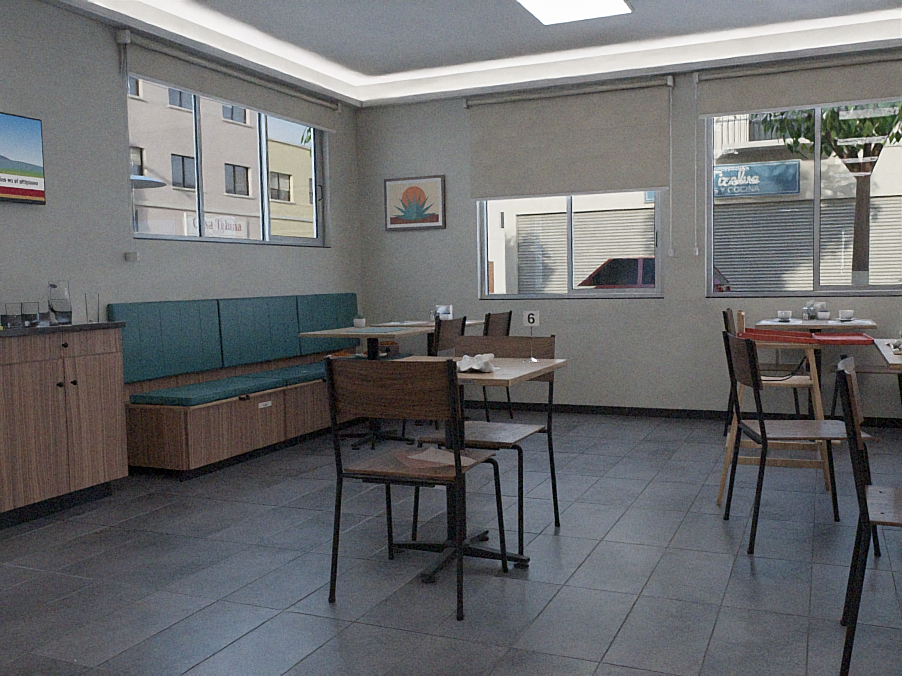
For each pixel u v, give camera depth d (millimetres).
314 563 3301
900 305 5821
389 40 5996
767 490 4269
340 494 2911
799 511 3884
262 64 6160
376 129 7328
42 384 3950
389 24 5620
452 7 5294
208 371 5619
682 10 5446
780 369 5604
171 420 4686
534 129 6726
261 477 4775
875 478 4471
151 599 2958
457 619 2722
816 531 3580
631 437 5734
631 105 6413
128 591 3039
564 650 2489
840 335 4167
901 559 3213
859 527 2573
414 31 5790
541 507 4038
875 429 5847
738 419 3719
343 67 6729
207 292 5636
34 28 4390
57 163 4529
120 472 4392
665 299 6450
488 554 3247
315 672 2381
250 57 6031
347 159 7262
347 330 5748
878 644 2487
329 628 2681
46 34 4458
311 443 5748
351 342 7203
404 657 2468
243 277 5982
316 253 6835
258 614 2805
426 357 3649
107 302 4853
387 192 7301
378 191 7362
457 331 5567
